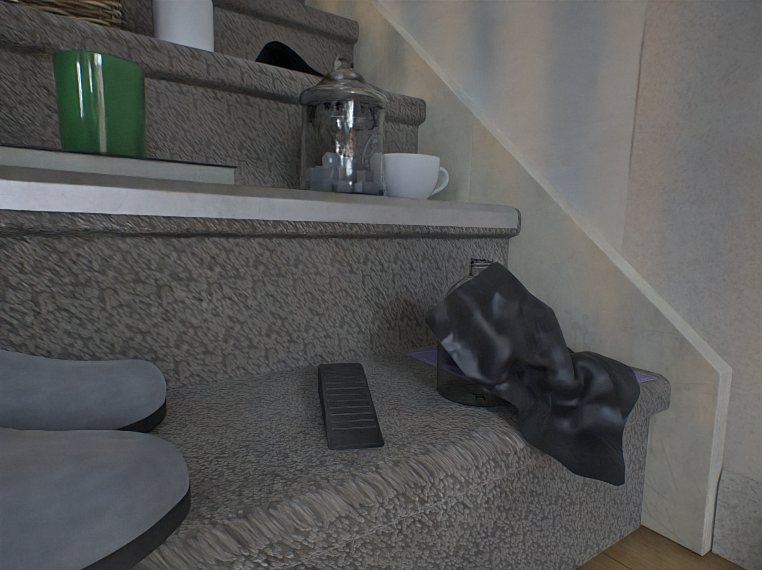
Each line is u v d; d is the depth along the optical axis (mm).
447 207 636
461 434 396
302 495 306
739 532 546
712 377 538
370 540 357
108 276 437
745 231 534
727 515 554
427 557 394
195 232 460
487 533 435
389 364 582
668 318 571
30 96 571
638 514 603
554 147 712
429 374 548
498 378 419
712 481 553
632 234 629
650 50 602
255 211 484
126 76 500
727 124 542
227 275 499
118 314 446
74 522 218
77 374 356
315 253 554
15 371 338
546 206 691
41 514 212
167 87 650
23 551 205
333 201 535
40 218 388
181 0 701
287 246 533
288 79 724
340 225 546
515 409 453
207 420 410
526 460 423
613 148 643
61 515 216
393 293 627
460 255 688
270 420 413
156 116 646
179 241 468
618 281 614
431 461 361
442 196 860
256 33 930
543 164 728
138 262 450
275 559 289
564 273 674
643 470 597
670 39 584
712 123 553
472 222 662
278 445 369
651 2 599
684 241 581
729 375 546
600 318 636
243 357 519
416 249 640
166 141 657
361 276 595
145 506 242
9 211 377
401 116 853
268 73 705
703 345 560
